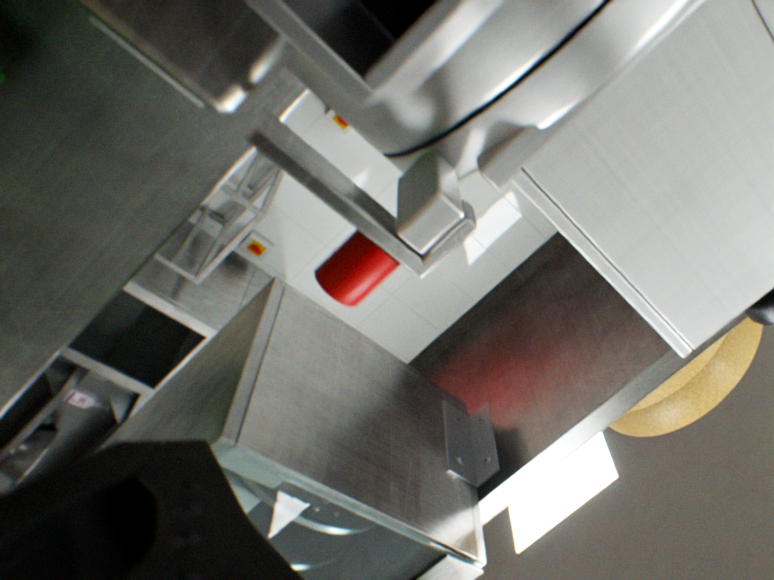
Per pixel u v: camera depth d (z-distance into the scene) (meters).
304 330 0.622
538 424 0.736
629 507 2.541
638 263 0.331
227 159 0.547
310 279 3.534
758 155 0.314
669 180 0.308
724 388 0.754
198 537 0.115
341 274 0.250
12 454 3.340
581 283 0.857
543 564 2.655
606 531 2.544
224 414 0.477
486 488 0.728
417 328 3.896
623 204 0.309
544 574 2.619
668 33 0.269
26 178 0.515
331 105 0.291
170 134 0.524
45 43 0.469
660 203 0.314
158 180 0.541
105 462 0.138
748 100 0.296
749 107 0.298
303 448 0.513
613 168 0.297
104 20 0.204
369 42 0.191
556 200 0.299
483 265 3.771
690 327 0.366
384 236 0.245
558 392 0.748
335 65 0.151
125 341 2.967
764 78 0.291
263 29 0.216
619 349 0.722
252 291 3.209
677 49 0.273
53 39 0.469
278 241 3.367
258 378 0.524
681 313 0.358
